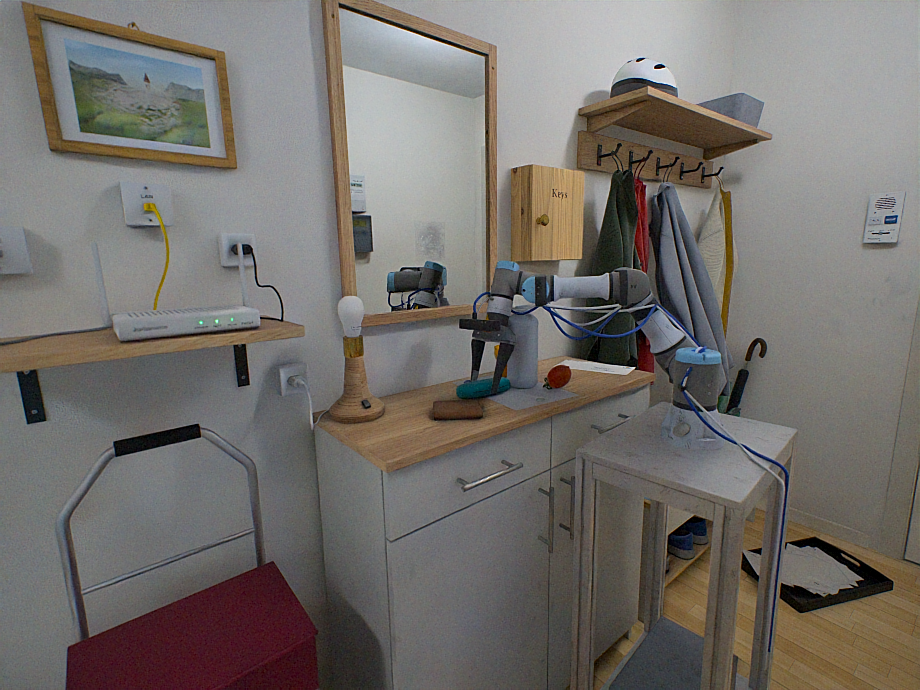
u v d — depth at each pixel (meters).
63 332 0.787
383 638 0.943
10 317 0.768
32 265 0.775
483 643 1.072
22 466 0.802
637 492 0.926
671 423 1.039
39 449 0.812
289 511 1.112
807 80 1.997
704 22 1.995
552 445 1.138
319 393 1.119
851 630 1.608
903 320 1.862
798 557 1.921
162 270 0.888
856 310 1.968
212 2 0.883
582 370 1.444
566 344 1.700
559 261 1.613
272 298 1.021
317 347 1.101
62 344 0.692
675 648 1.240
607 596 1.407
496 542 1.055
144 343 0.693
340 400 1.050
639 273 1.015
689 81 1.986
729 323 2.356
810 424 2.147
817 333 2.081
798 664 1.479
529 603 1.164
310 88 1.014
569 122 1.550
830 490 2.123
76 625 0.789
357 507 0.962
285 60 0.975
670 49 1.863
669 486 0.875
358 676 1.083
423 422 1.017
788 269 2.133
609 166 1.686
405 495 0.873
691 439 1.002
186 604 0.853
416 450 0.870
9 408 0.782
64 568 0.769
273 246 1.008
